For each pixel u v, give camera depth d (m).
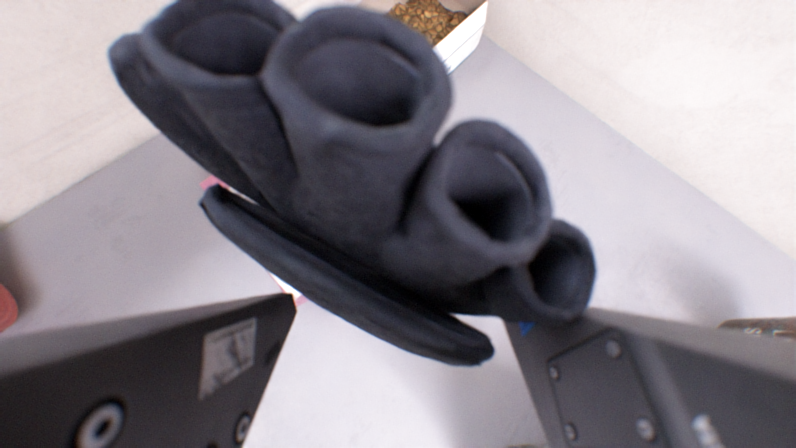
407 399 0.279
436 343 0.089
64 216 0.291
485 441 0.277
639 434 0.051
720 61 0.340
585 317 0.066
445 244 0.058
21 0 0.208
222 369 0.069
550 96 0.444
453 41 0.368
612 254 0.365
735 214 0.441
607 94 0.442
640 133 0.449
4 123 0.242
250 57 0.070
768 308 0.370
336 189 0.060
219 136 0.069
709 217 0.407
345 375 0.279
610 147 0.426
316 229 0.100
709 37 0.333
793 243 0.418
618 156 0.422
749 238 0.405
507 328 0.113
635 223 0.386
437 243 0.059
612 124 0.467
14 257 0.273
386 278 0.105
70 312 0.265
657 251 0.376
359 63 0.055
